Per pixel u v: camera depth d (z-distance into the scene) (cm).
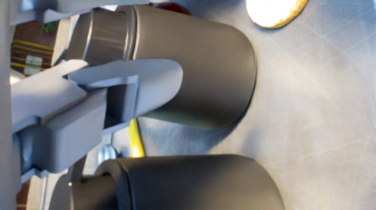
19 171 10.0
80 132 11.4
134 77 13.8
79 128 11.3
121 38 23.5
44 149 10.8
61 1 8.9
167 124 39.9
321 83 23.0
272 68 27.3
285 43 26.8
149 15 24.7
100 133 12.6
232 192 20.9
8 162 7.7
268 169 25.2
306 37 25.1
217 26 28.4
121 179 18.6
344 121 21.0
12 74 22.8
